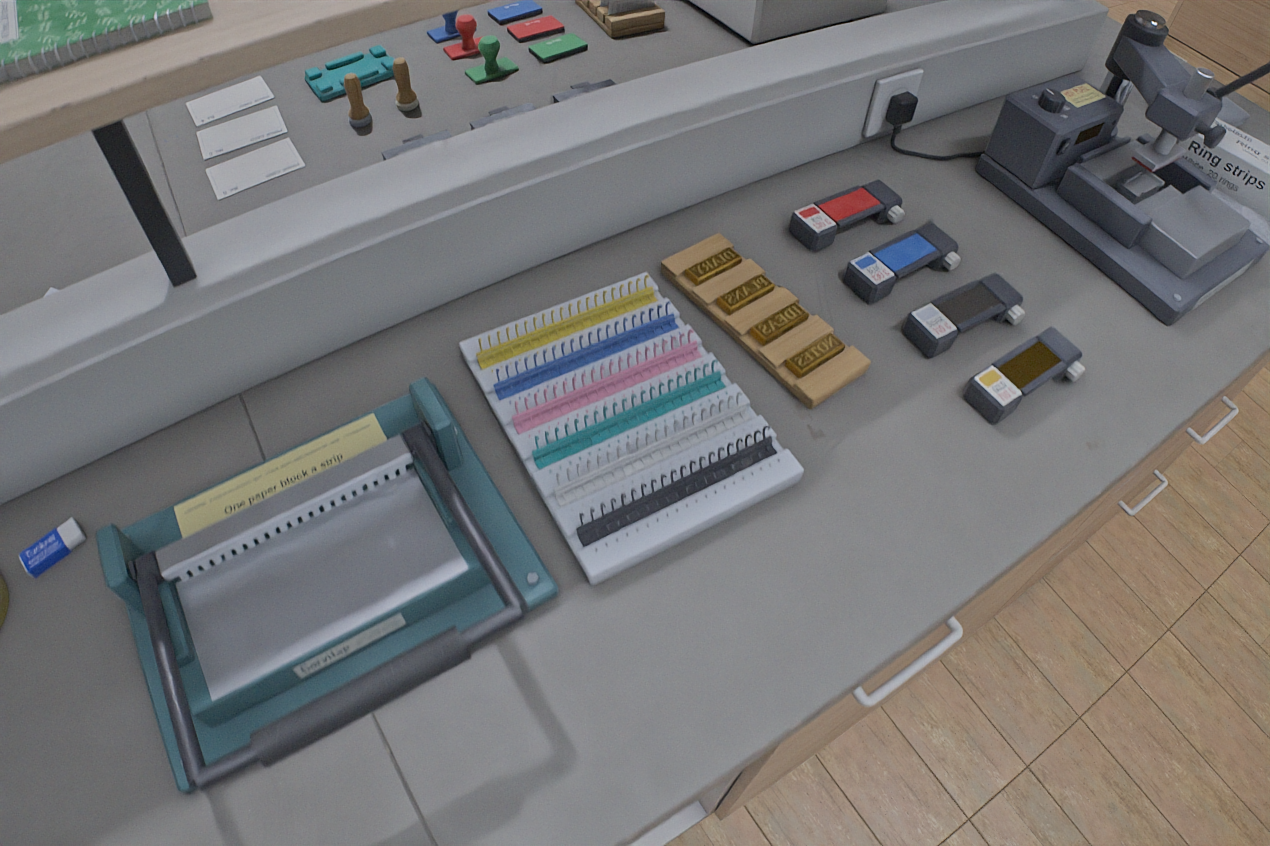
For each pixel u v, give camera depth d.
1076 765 1.419
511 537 0.656
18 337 0.636
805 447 0.737
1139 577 1.664
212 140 1.001
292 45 0.487
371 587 0.583
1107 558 1.691
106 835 0.510
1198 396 0.797
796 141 0.953
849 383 0.785
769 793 1.389
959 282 0.880
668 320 0.798
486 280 0.836
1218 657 1.551
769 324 0.797
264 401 0.746
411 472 0.644
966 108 1.110
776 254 0.892
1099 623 1.597
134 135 1.014
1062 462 0.738
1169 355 0.831
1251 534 1.737
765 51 0.949
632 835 0.537
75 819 0.514
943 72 1.012
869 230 0.926
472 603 0.620
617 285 0.827
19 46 0.449
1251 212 1.009
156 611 0.525
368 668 0.585
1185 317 0.870
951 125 1.078
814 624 0.635
